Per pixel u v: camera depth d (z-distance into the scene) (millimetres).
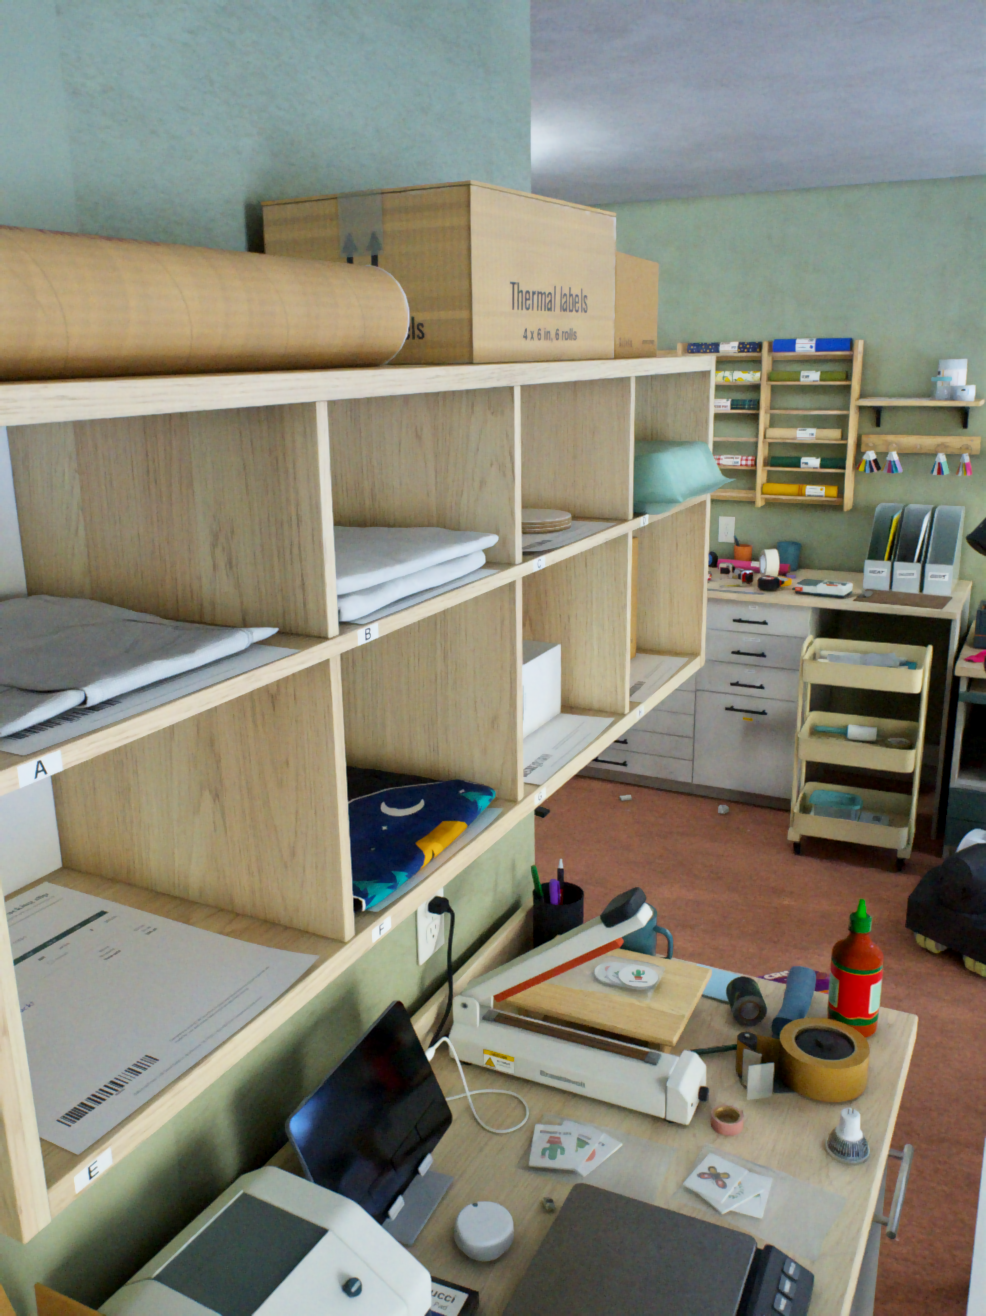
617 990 1549
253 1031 715
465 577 941
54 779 915
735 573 4618
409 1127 1271
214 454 756
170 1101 650
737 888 3903
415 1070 1313
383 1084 1257
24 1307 963
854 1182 1268
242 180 1056
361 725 1120
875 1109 1388
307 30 1117
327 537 734
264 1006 728
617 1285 1084
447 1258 1172
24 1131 552
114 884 905
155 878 887
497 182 1502
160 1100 642
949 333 4343
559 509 1278
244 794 820
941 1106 2766
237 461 748
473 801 1009
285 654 708
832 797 4210
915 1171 2550
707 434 1469
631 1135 1351
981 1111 2745
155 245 661
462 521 1010
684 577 1531
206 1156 1168
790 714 4394
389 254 984
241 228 1062
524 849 1828
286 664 704
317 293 781
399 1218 1219
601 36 2241
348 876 802
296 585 750
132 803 878
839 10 2090
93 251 604
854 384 4448
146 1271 967
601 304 1174
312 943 809
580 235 1113
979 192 4180
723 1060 1490
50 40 849
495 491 987
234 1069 1195
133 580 819
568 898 1790
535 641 1299
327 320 792
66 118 870
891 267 4381
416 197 959
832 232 4449
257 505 749
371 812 987
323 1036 1345
